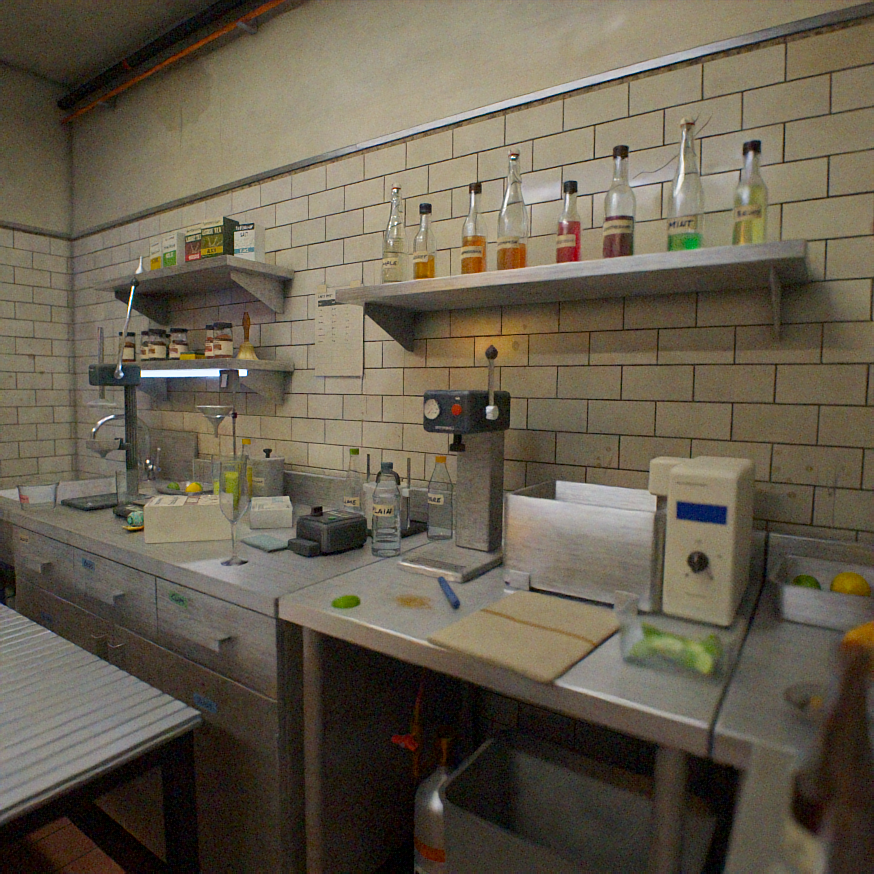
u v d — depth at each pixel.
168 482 2.296
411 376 1.662
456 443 1.240
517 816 1.221
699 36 1.195
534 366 1.452
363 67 1.703
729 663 0.805
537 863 0.910
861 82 1.043
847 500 1.096
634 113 1.279
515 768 1.221
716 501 0.907
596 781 1.124
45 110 2.621
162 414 2.383
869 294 1.059
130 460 1.912
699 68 1.199
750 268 0.990
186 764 1.012
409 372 1.665
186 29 2.084
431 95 1.576
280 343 1.961
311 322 1.874
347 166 1.756
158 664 1.297
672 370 1.266
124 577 1.360
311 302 1.870
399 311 1.588
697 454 1.247
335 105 1.772
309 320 1.879
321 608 0.999
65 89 2.685
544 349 1.432
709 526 0.915
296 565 1.242
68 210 2.738
